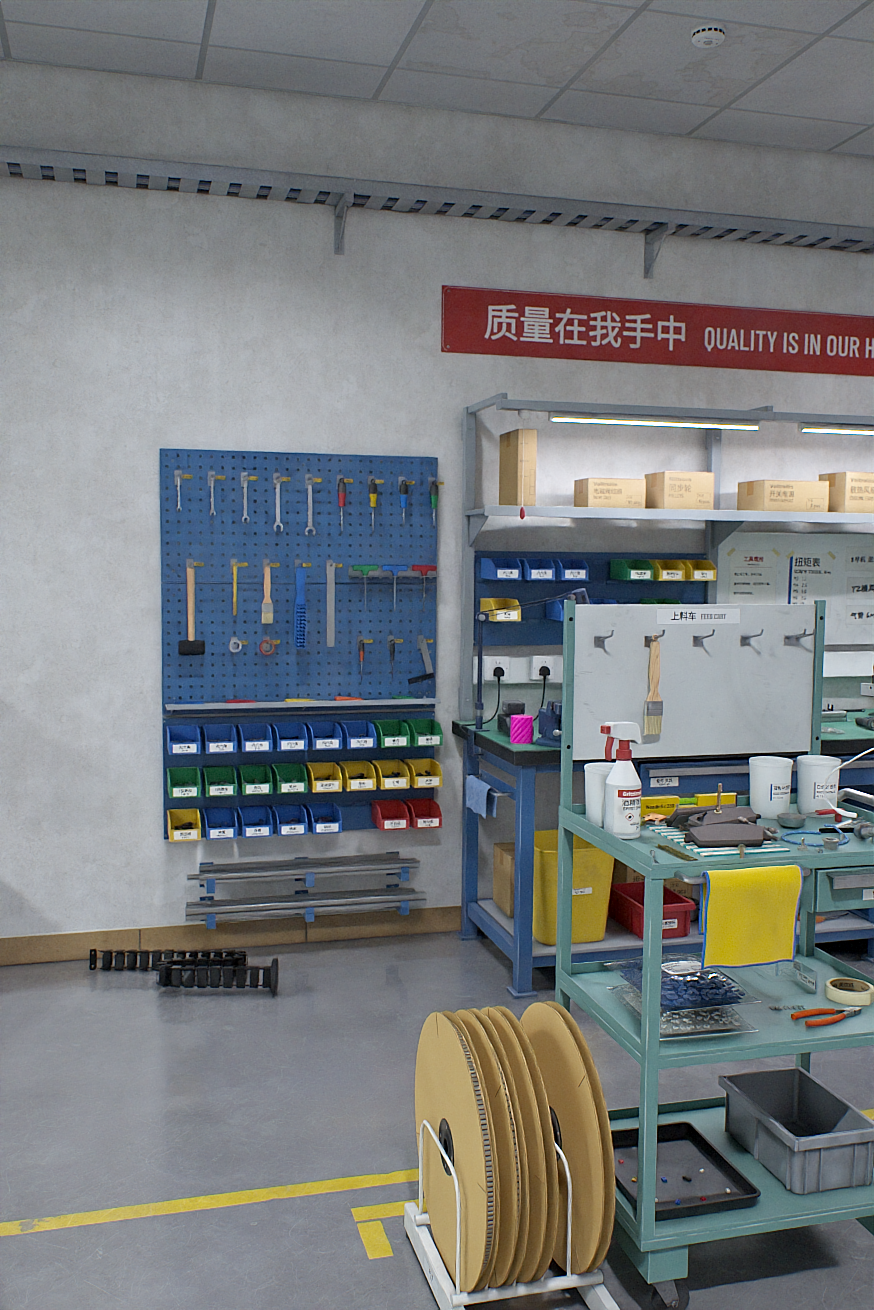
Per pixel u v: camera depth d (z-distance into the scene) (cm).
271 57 381.2
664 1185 232.2
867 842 228.9
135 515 407.6
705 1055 213.6
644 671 251.8
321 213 415.7
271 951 425.8
